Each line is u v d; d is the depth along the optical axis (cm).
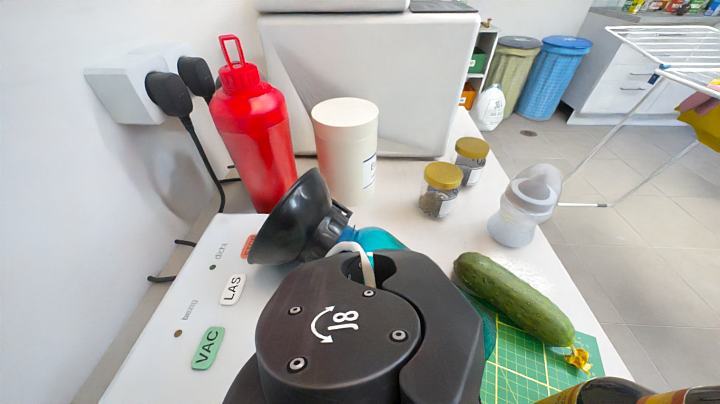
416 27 39.8
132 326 31.9
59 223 25.4
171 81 29.7
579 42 220.5
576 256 144.4
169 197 39.5
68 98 25.9
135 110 29.6
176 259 39.1
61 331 25.8
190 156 43.9
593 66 229.9
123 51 31.6
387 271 12.6
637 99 233.0
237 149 30.6
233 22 56.5
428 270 9.6
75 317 27.1
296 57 43.6
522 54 224.3
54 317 25.2
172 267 38.1
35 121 23.4
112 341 31.1
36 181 23.6
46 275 24.5
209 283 27.3
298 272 11.1
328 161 41.0
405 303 7.4
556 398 17.0
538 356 28.6
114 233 31.0
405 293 8.0
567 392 16.3
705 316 119.5
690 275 134.9
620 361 28.5
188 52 35.9
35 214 23.6
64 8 25.4
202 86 35.5
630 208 171.3
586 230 158.0
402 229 42.9
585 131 247.9
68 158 26.1
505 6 237.9
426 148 54.4
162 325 24.2
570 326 27.2
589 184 190.0
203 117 47.1
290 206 21.8
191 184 44.4
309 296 8.6
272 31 41.2
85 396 26.8
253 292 26.5
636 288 130.0
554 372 27.5
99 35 28.7
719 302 124.2
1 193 21.3
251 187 35.2
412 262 10.7
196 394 20.3
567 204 172.4
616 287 130.5
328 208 25.4
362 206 47.0
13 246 22.2
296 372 5.2
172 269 37.8
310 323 7.0
